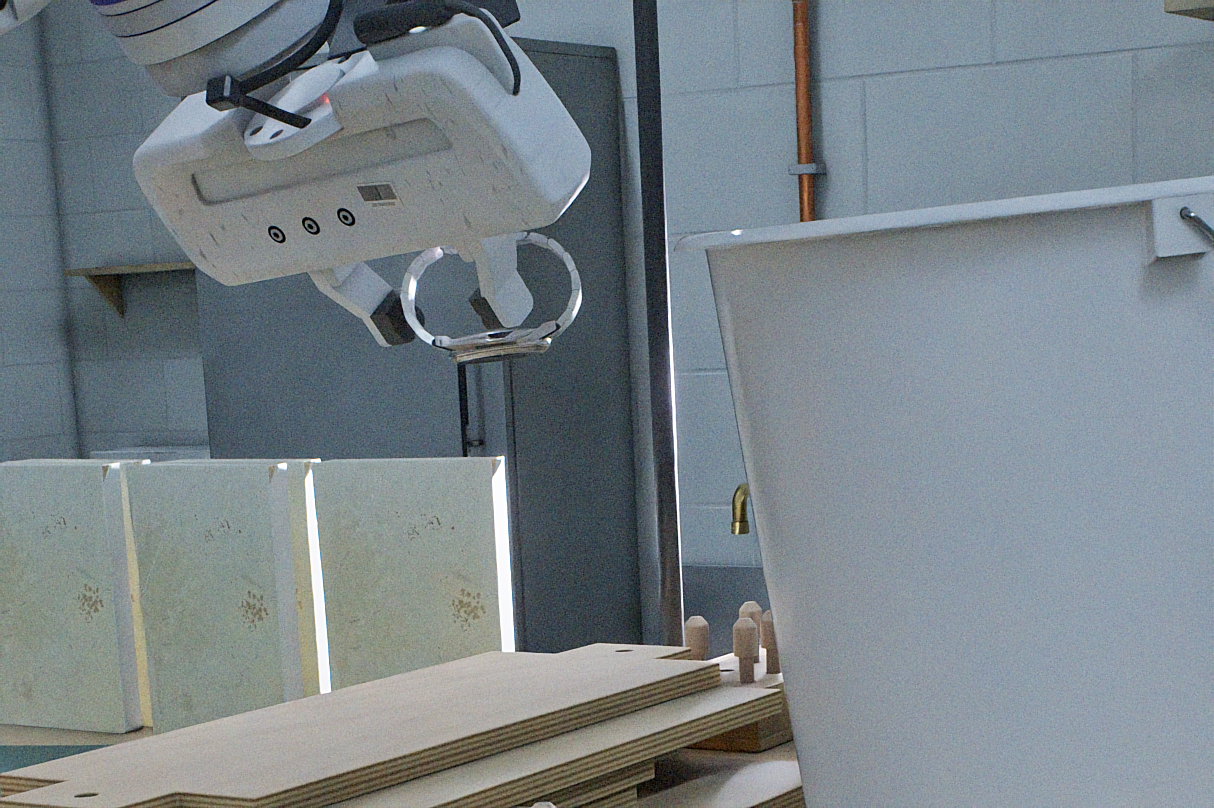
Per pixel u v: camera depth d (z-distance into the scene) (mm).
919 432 848
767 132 3606
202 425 6842
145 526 1879
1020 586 852
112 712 1938
